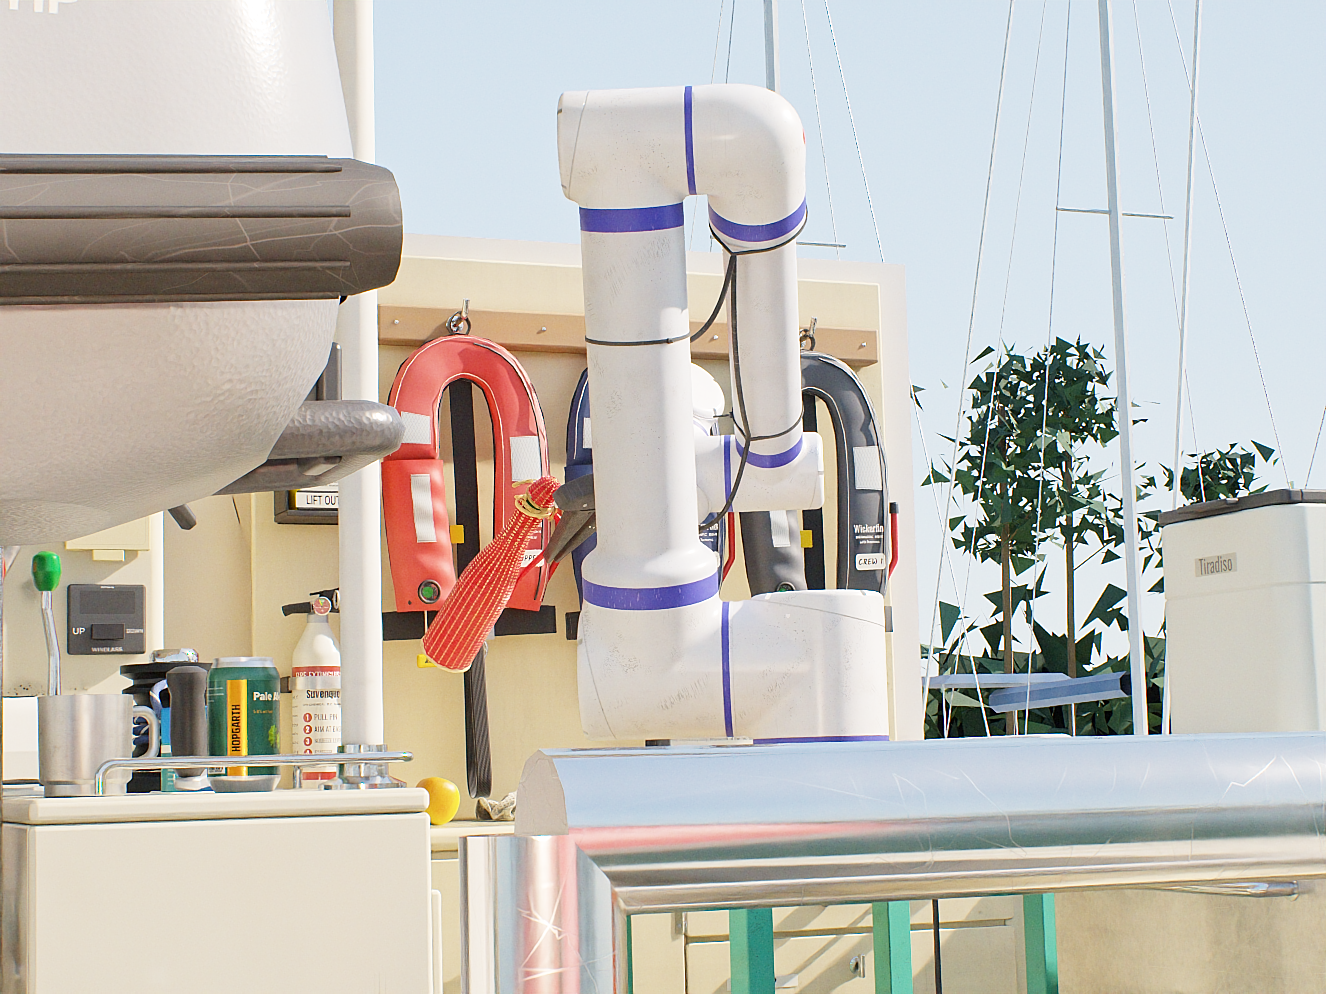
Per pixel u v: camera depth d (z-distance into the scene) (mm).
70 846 1966
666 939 3243
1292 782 381
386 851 2067
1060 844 363
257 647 3556
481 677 3603
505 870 332
